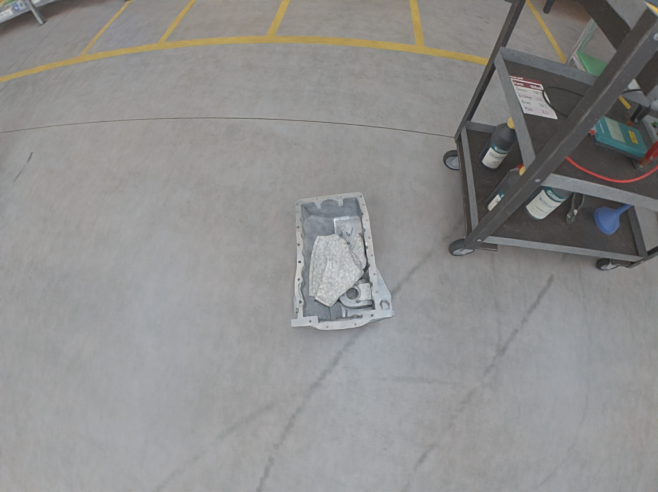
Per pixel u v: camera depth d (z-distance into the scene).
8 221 1.164
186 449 0.826
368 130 1.273
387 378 0.908
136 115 1.368
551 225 0.881
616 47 0.380
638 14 0.246
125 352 0.942
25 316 0.984
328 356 0.939
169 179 1.204
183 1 1.847
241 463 0.814
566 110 0.670
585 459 0.750
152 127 1.326
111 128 1.345
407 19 1.638
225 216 1.131
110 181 1.216
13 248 1.106
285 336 0.965
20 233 1.135
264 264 1.057
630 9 0.257
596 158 0.609
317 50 1.503
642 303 0.946
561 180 0.554
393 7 1.699
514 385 0.876
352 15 1.652
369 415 0.867
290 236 1.094
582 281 0.998
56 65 1.666
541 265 1.029
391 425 0.852
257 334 0.968
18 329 0.962
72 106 1.448
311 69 1.438
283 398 0.892
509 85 0.660
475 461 0.792
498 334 0.944
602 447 0.757
